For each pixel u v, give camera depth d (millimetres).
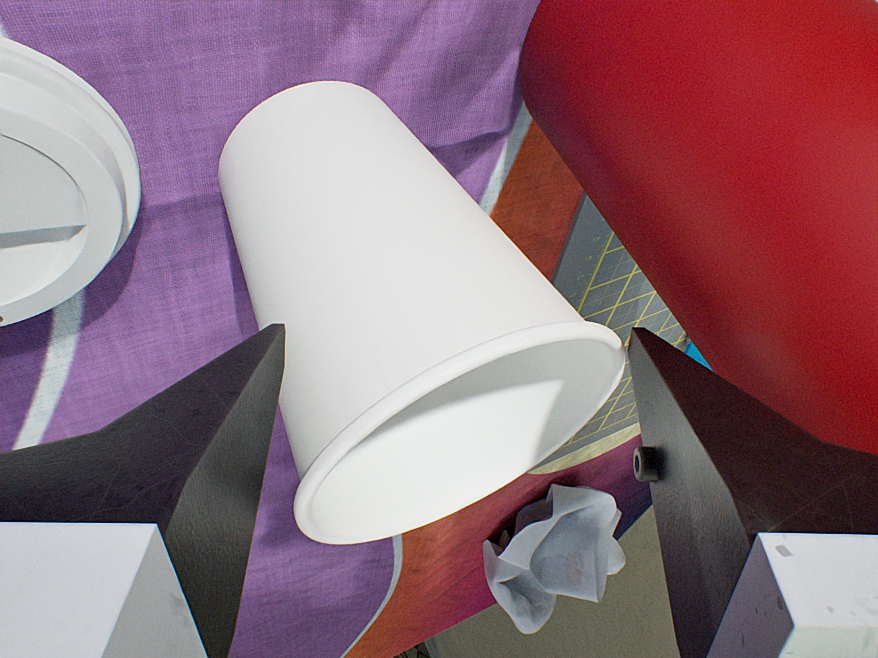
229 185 171
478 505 534
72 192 151
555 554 630
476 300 128
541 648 1573
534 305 132
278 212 152
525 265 145
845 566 77
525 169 240
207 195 185
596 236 292
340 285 135
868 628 72
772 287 136
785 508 87
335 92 171
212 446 100
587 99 174
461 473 180
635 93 161
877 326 122
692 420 105
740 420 105
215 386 115
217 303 220
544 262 295
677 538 109
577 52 175
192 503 92
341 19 163
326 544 441
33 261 164
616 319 371
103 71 147
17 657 70
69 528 81
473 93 201
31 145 138
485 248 141
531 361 178
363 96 175
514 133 223
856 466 94
